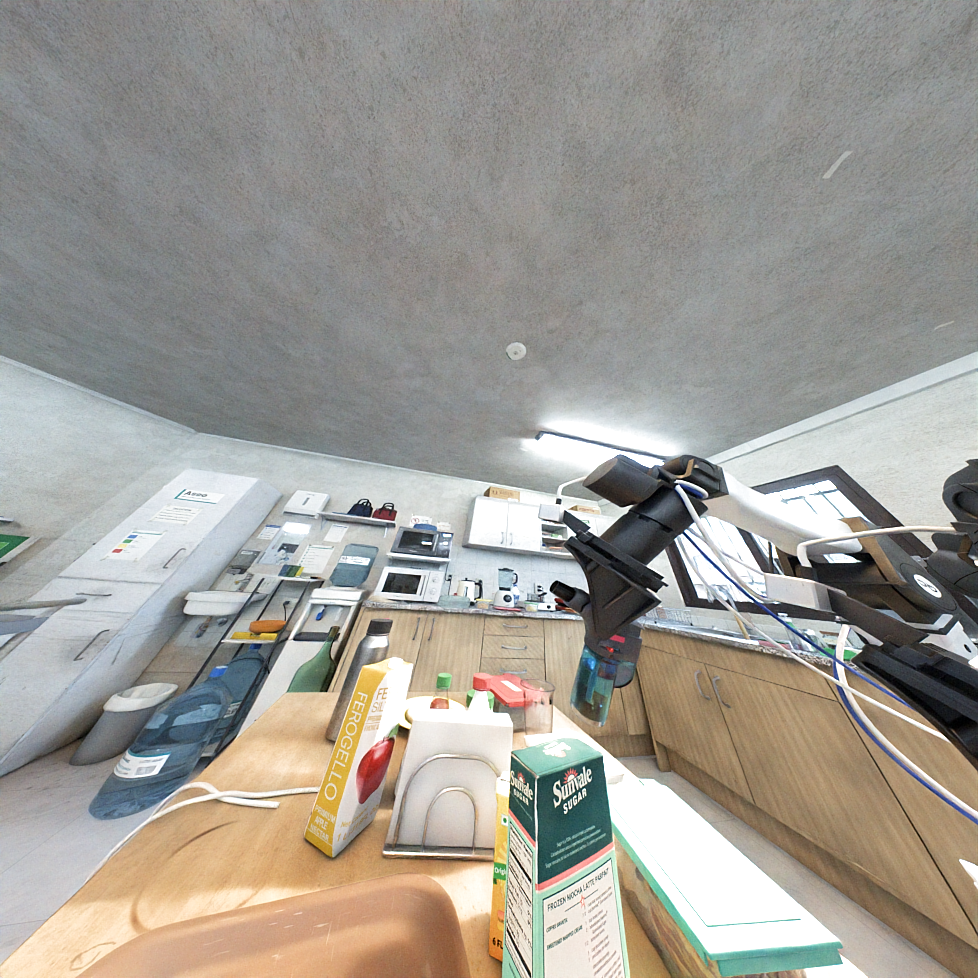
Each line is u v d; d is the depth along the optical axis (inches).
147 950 7.11
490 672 56.91
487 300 42.00
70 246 39.52
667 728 54.18
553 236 33.73
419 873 9.42
